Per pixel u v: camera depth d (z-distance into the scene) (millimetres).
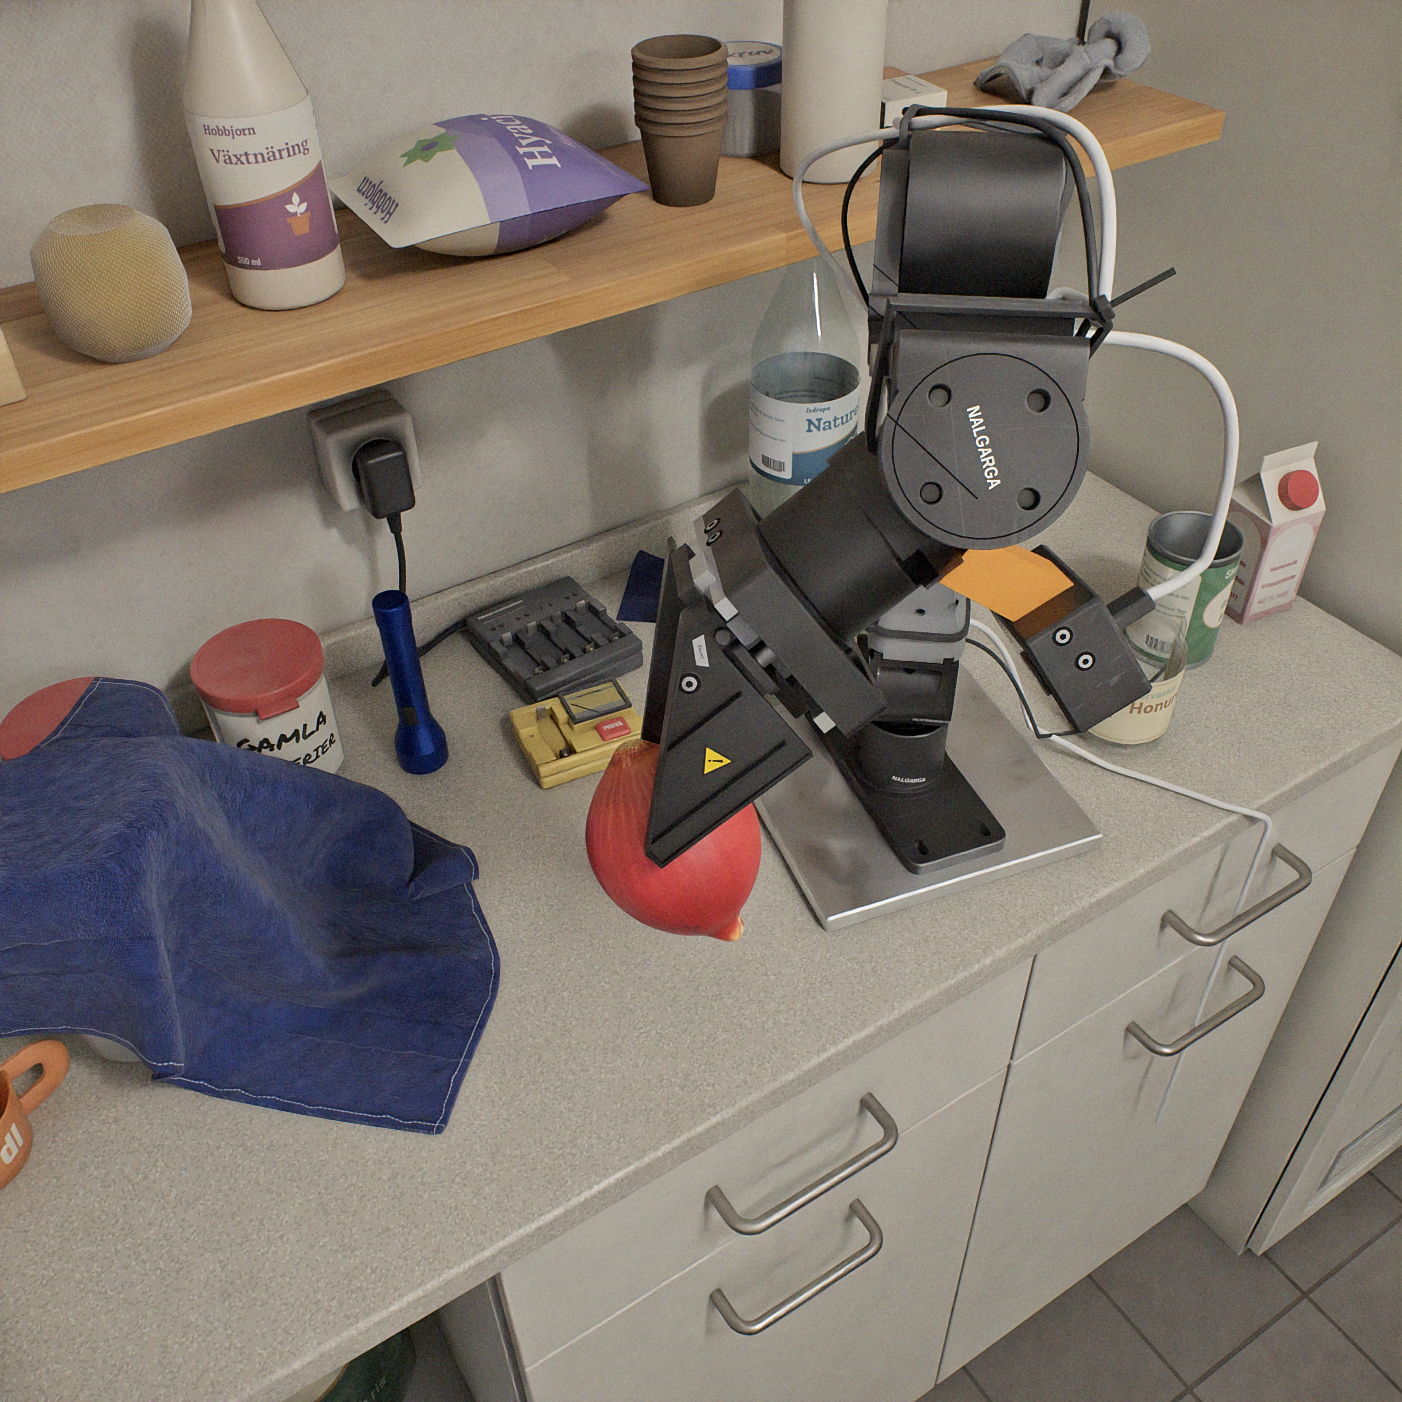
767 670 473
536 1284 813
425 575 1111
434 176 779
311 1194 755
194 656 961
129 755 768
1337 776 1075
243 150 715
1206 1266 1621
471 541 1117
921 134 447
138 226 702
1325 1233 1649
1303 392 1101
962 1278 1276
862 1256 983
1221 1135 1504
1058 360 381
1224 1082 1391
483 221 782
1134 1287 1604
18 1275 723
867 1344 1229
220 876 765
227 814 827
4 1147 747
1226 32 1040
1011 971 939
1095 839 928
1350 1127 1455
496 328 773
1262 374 1128
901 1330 1261
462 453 1064
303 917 852
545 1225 742
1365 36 949
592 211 818
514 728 1027
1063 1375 1529
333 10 832
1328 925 1298
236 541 999
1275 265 1079
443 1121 783
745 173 933
